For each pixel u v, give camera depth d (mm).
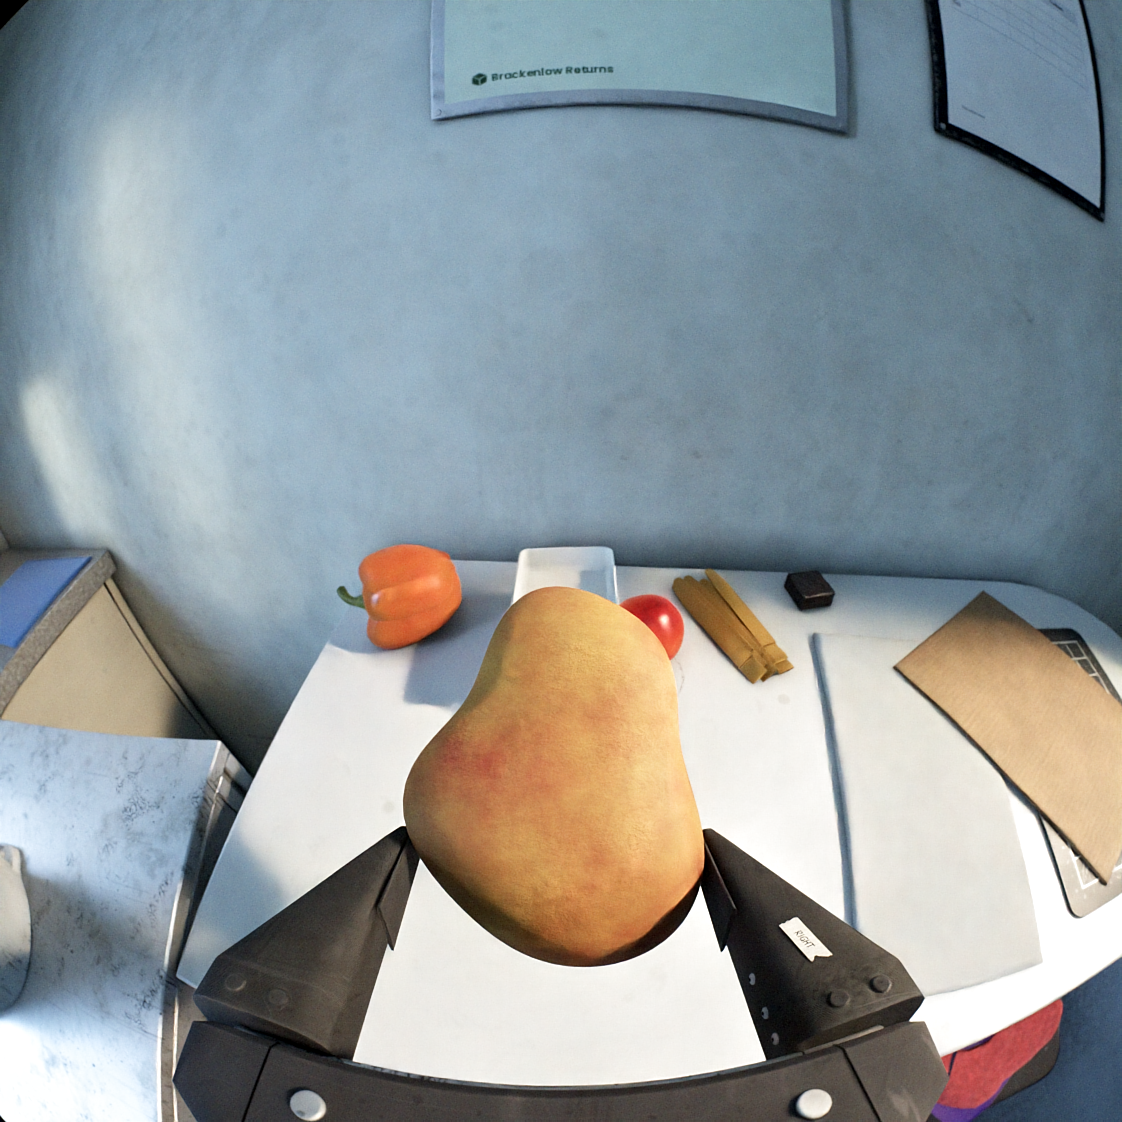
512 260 334
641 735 120
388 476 460
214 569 561
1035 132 171
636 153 275
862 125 230
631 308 353
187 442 442
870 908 209
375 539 509
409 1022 171
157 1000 134
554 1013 183
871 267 304
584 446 430
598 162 282
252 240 311
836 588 450
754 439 411
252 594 581
